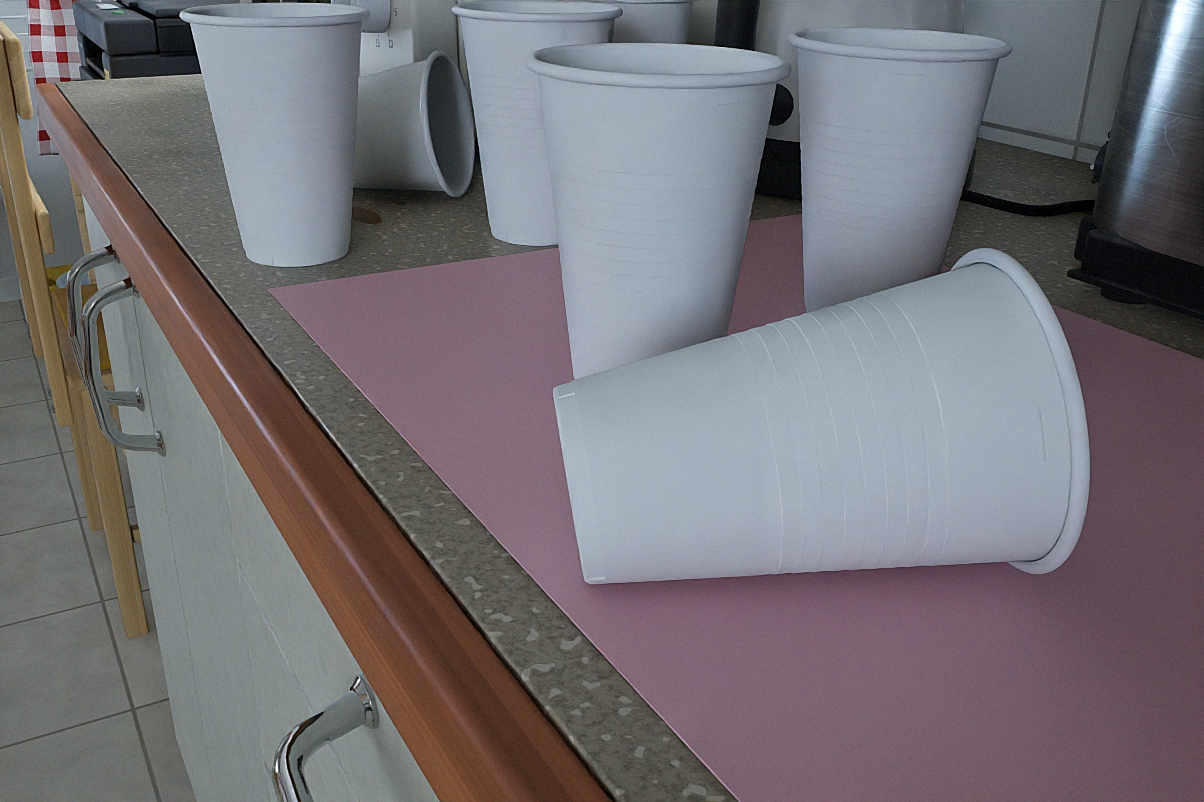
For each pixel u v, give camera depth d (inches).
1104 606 10.61
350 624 11.77
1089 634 10.18
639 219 12.96
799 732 8.90
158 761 57.91
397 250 21.23
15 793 55.52
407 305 18.18
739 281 19.71
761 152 13.45
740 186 13.22
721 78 12.10
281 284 19.21
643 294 13.45
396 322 17.43
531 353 16.34
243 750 30.25
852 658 9.80
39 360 107.91
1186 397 15.33
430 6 26.78
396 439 13.74
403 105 23.42
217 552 27.14
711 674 9.56
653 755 8.70
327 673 18.21
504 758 8.64
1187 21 16.91
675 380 9.97
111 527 64.29
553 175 13.63
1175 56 17.18
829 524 9.72
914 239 16.34
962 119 15.59
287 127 18.81
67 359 62.61
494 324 17.43
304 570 13.35
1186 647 10.02
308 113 18.84
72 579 73.26
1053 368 9.43
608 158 12.70
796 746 8.75
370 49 29.67
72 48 84.48
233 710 30.47
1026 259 21.56
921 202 16.04
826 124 15.99
